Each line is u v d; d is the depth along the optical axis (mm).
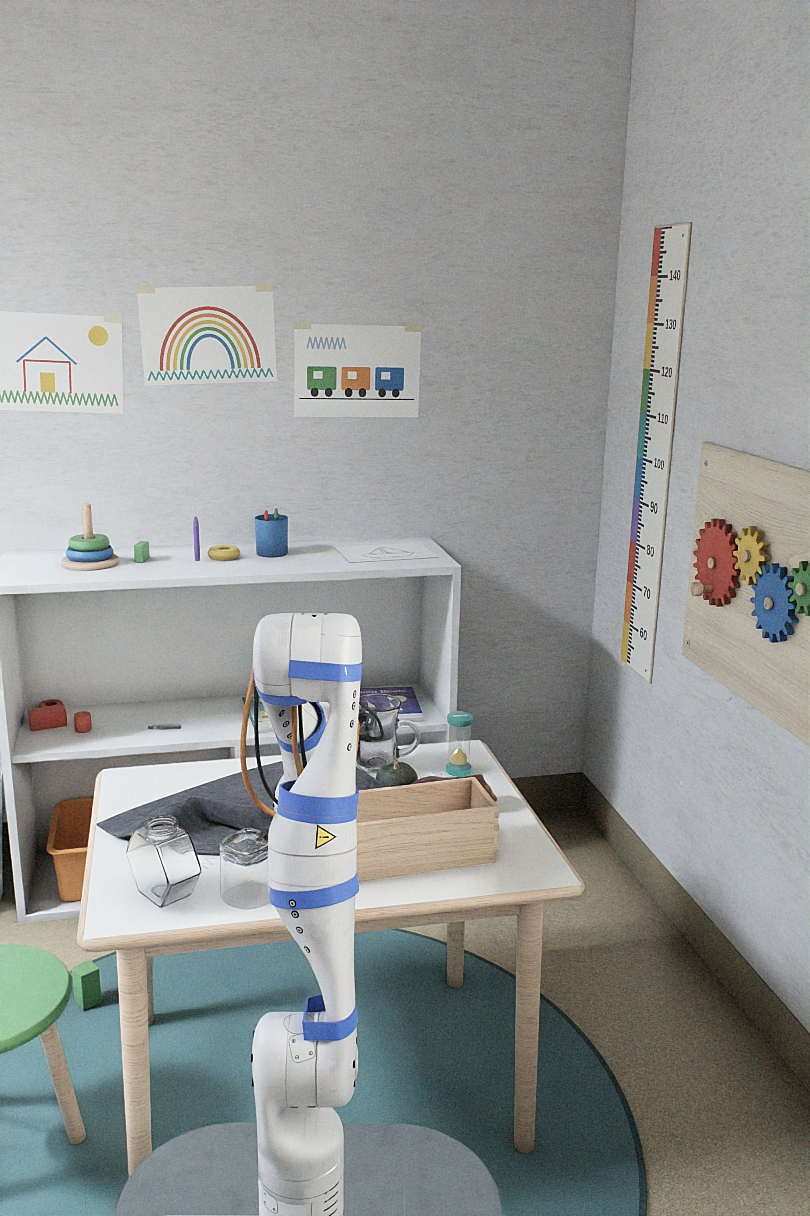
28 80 2185
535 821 1785
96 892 1562
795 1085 1933
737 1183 1720
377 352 2489
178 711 2533
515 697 2825
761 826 2042
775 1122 1847
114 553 2437
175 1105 1858
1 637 2238
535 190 2461
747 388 2014
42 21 2161
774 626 1900
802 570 1808
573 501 2701
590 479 2694
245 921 1496
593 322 2579
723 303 2085
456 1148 1387
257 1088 1080
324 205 2374
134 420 2419
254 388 2455
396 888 1582
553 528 2710
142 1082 1579
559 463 2664
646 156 2378
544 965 2262
